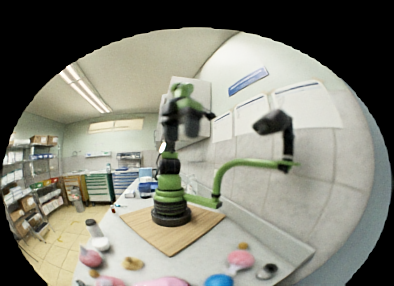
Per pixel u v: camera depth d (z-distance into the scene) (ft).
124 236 1.119
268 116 0.515
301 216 0.739
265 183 1.180
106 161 7.547
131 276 0.552
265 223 1.068
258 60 0.476
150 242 1.050
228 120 1.674
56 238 2.165
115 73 1.657
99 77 1.460
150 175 4.632
